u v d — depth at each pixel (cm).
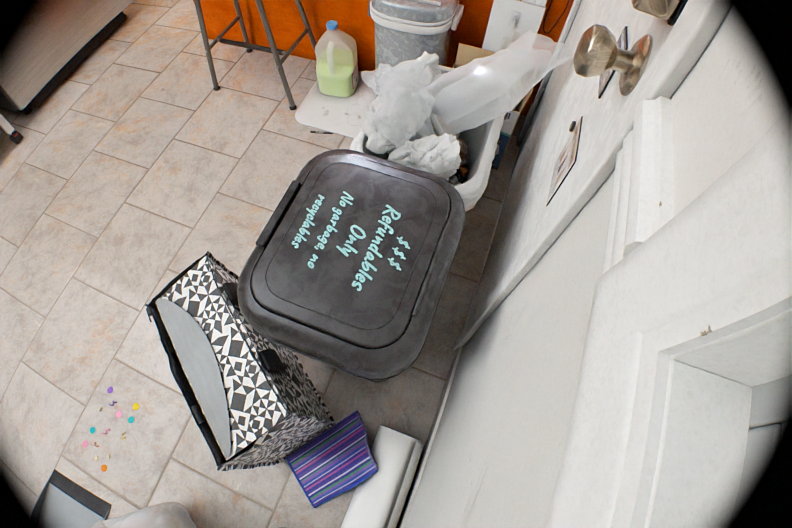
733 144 17.4
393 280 59.0
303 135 151.2
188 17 189.9
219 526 94.4
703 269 15.4
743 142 16.5
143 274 125.9
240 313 76.1
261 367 68.2
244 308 59.2
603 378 21.1
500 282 70.8
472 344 90.0
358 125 152.6
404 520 89.0
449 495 55.1
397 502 87.3
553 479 25.4
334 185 66.5
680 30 23.6
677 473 15.3
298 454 101.2
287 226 63.3
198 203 137.8
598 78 52.0
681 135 23.5
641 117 26.8
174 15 191.5
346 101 158.4
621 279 22.8
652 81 27.1
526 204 82.6
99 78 171.0
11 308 120.5
